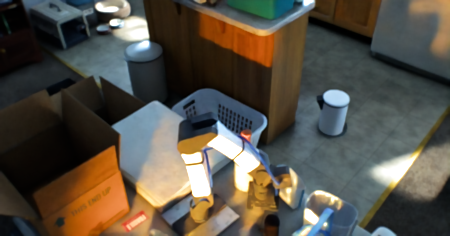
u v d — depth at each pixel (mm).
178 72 3078
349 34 3900
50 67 3538
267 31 2141
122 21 4099
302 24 2426
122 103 2320
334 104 2662
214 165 1578
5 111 1373
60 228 1240
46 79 3398
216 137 1147
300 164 2630
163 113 1822
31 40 3450
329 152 2711
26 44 3433
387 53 3432
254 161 1219
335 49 3722
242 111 2689
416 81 3326
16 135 1404
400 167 2603
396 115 2998
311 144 2771
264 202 1367
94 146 1387
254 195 1385
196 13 2592
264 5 2185
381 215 2324
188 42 2796
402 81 3327
